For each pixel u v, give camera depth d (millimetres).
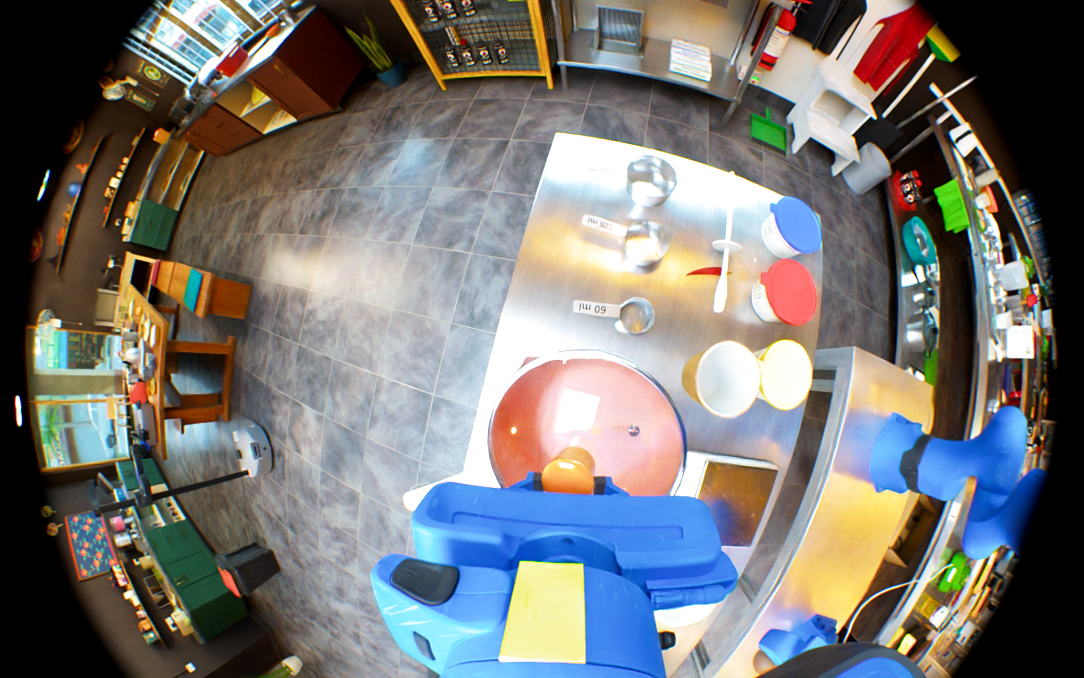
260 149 1786
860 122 708
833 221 1099
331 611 1497
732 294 466
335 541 1476
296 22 751
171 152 1599
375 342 1444
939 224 839
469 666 64
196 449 1816
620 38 1035
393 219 1456
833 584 375
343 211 1520
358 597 1452
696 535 150
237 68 861
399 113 1500
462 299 1379
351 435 1457
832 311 1107
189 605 923
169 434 1998
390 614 97
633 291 492
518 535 162
